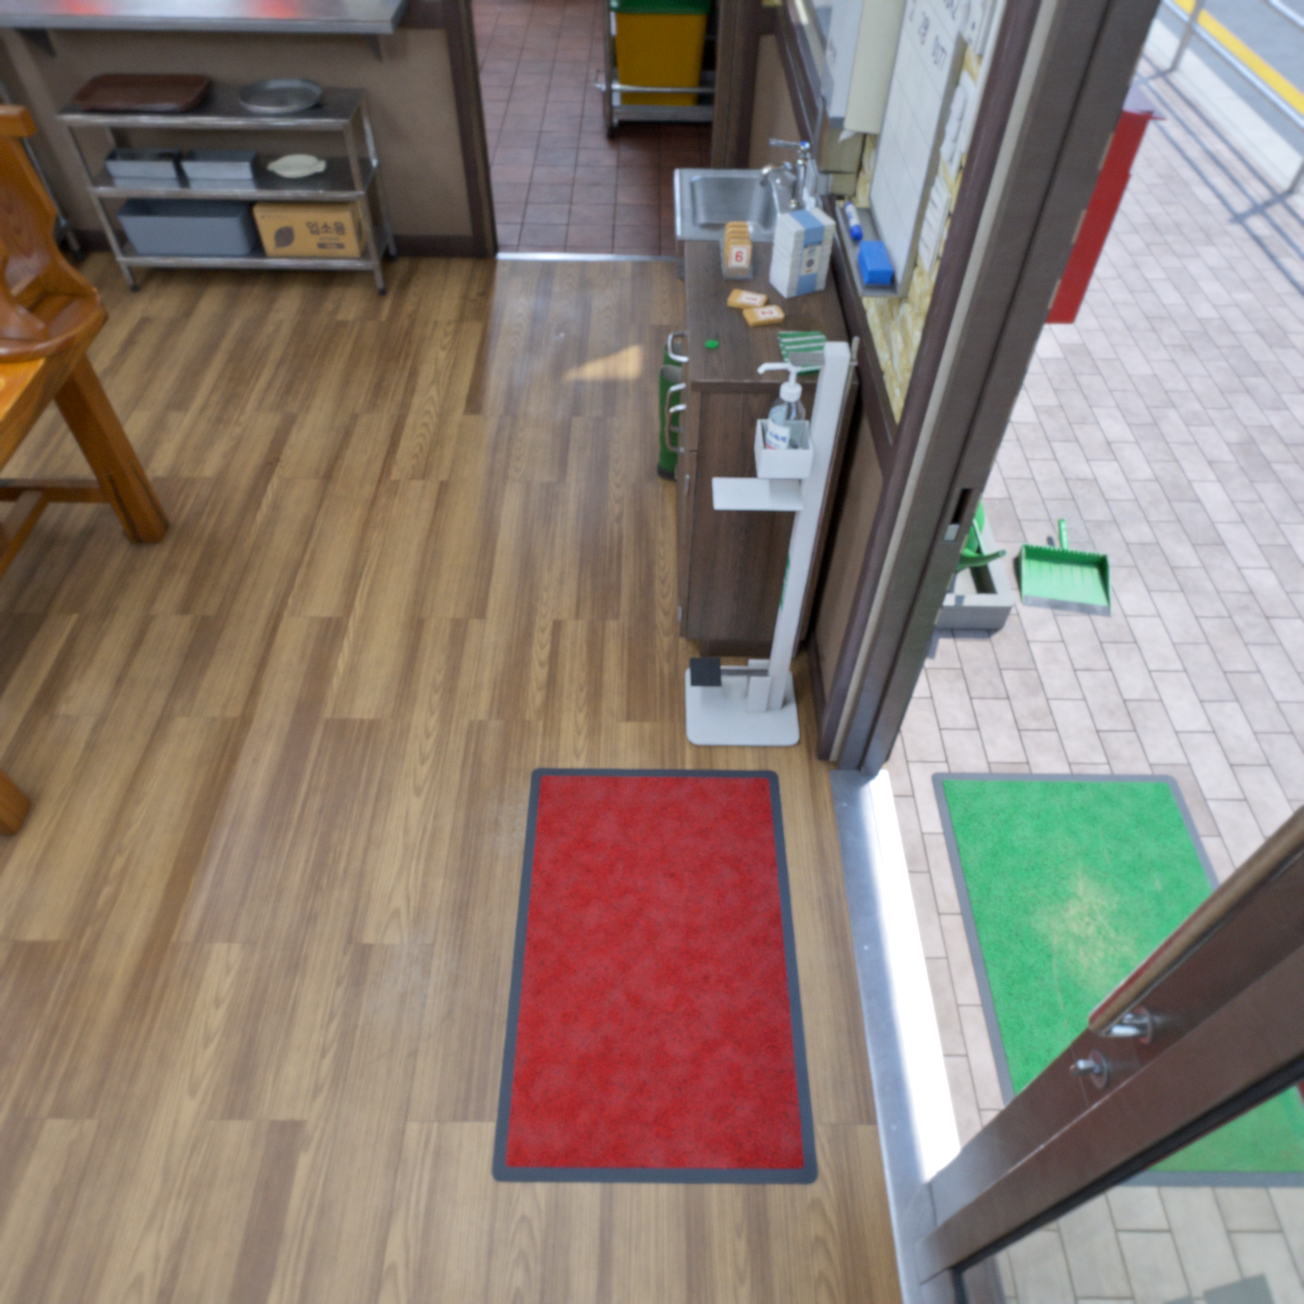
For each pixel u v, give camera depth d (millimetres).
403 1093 1818
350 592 2677
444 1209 1693
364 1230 1670
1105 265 3967
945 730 2395
